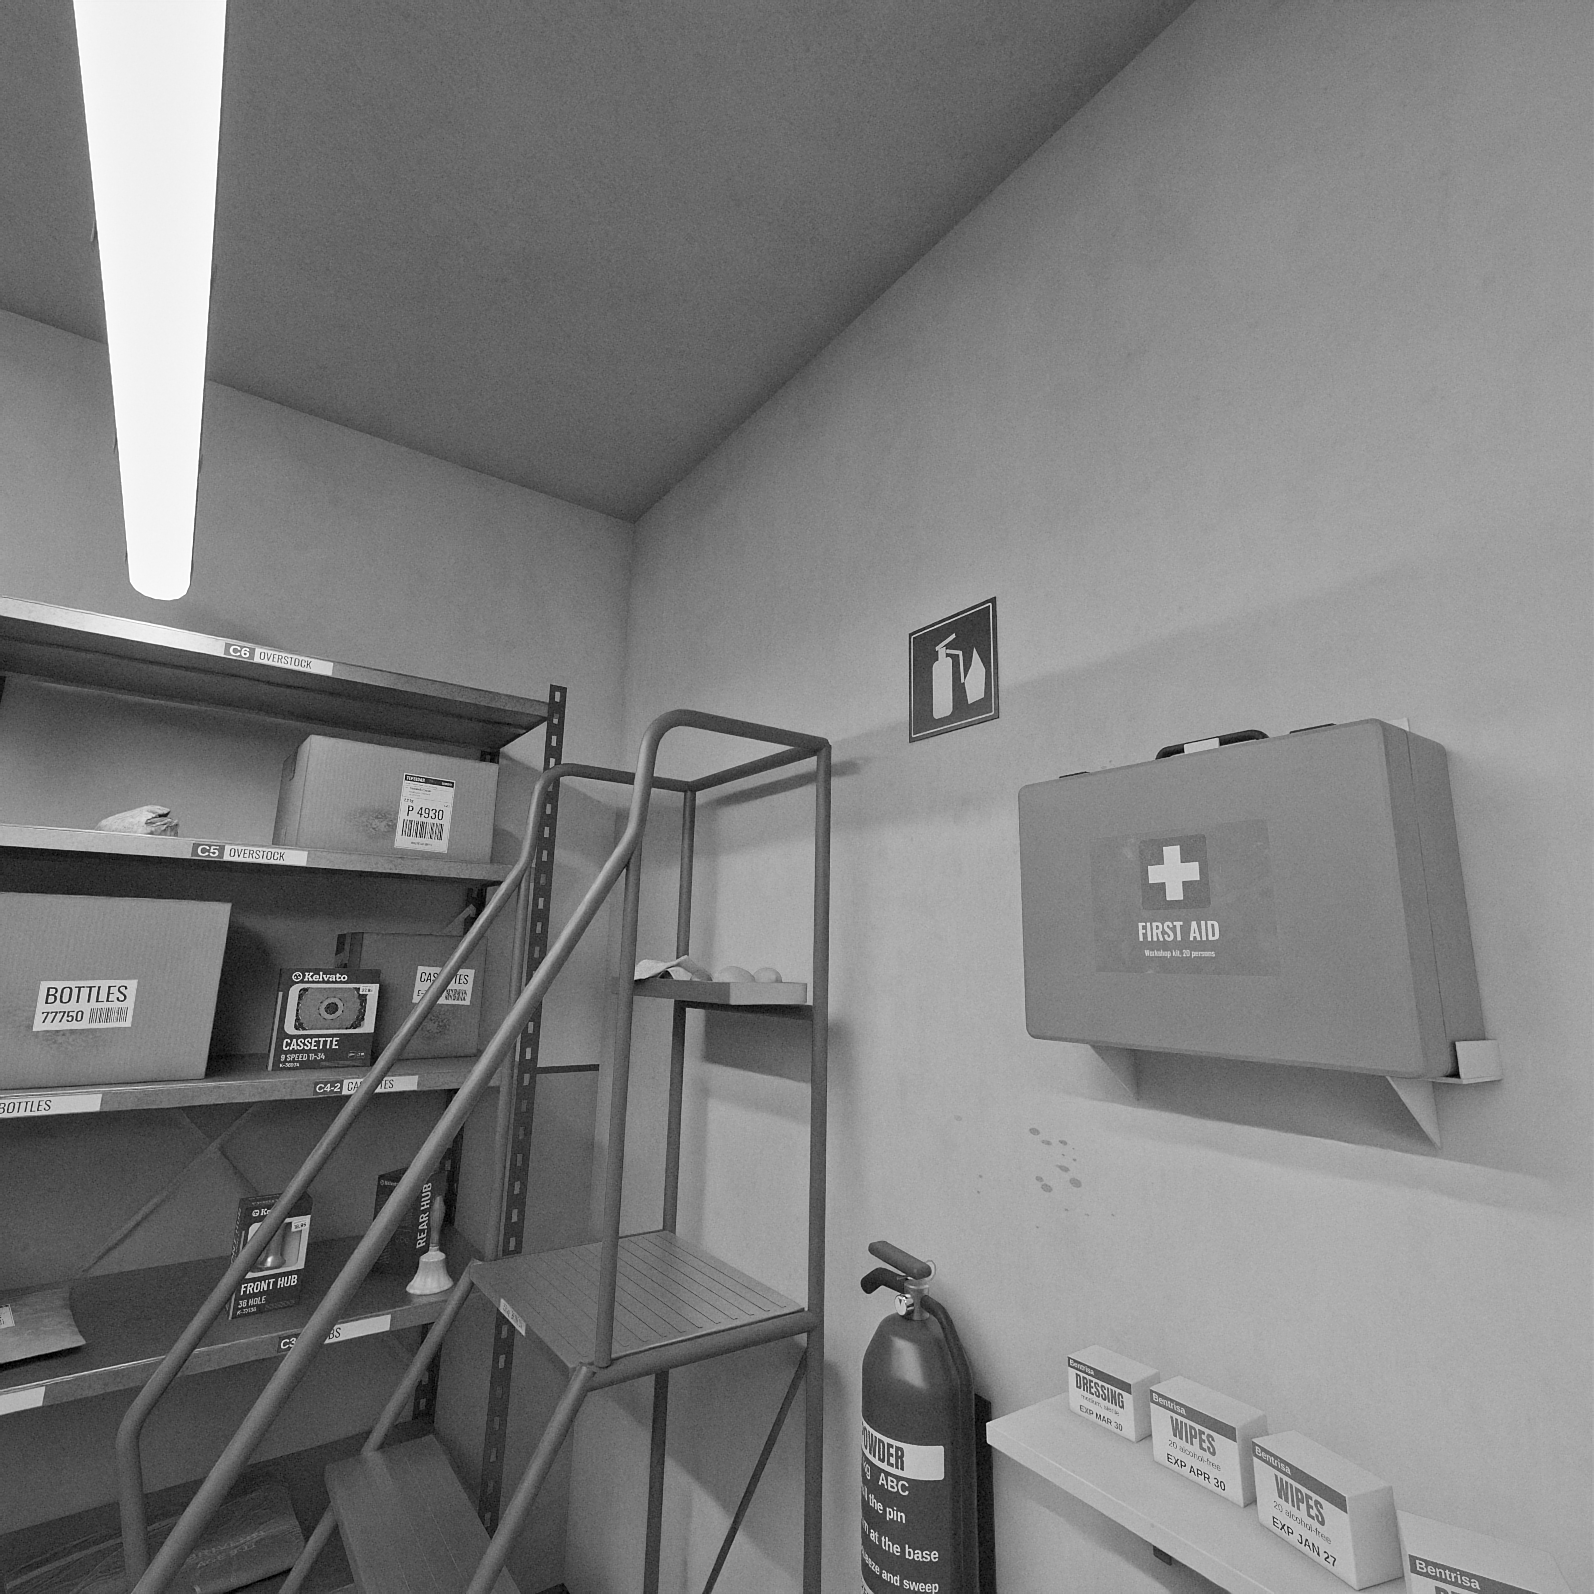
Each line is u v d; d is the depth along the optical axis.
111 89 0.743
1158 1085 1.053
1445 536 0.886
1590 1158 0.741
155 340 1.030
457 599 2.327
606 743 2.513
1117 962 0.957
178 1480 1.754
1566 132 0.855
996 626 1.368
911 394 1.628
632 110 1.393
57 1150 1.720
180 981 1.498
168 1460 1.749
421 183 1.533
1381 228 0.980
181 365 1.082
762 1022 1.753
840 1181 1.498
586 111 1.397
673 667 2.313
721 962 1.913
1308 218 1.049
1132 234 1.259
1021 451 1.378
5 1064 1.364
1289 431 1.031
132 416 1.183
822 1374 1.362
